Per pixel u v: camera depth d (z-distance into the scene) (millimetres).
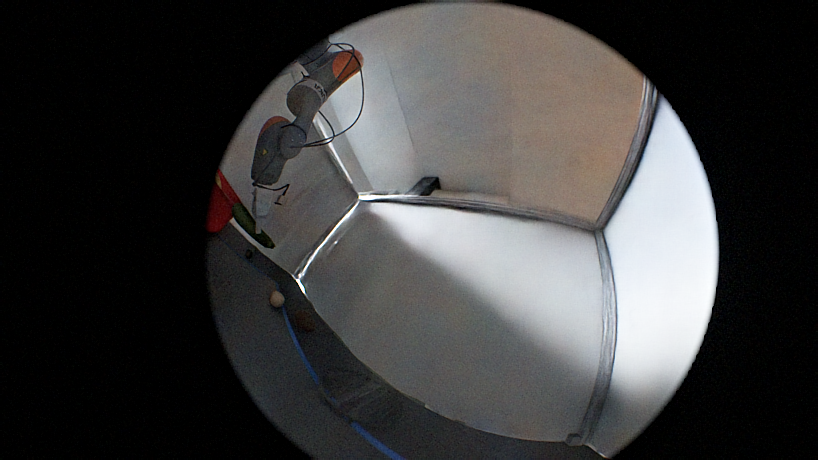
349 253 616
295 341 176
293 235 554
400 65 661
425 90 913
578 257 425
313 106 163
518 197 1675
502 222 582
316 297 495
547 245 486
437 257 529
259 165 113
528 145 1128
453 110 1062
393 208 775
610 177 928
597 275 371
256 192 121
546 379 250
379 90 922
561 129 858
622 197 304
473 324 375
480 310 394
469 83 787
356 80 764
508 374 284
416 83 849
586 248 438
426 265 516
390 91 938
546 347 303
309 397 83
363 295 481
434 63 646
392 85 872
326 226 769
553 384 235
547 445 116
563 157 1060
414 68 698
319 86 133
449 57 580
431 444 114
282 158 167
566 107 675
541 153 1136
